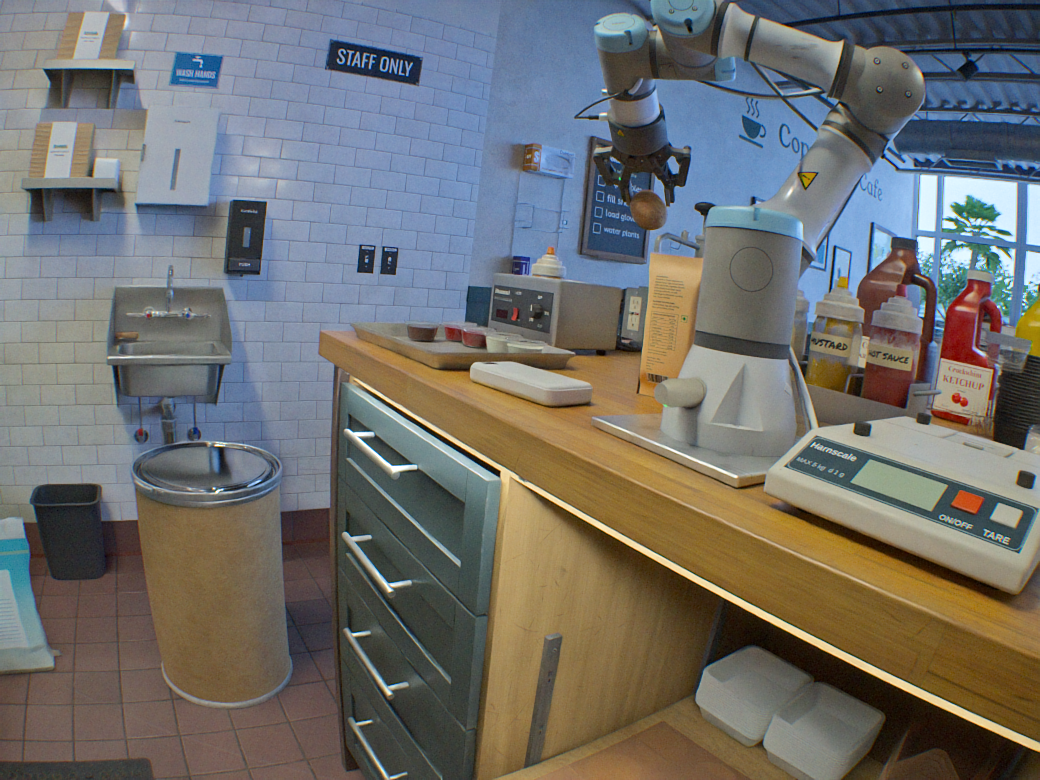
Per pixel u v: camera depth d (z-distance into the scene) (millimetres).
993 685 207
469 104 2518
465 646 717
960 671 226
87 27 1464
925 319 897
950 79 2554
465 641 716
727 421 503
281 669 1540
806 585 314
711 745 830
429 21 2321
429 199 2520
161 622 1355
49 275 1723
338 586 1151
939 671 236
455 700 746
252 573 1405
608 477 458
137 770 1043
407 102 2365
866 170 566
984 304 797
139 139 1812
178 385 1789
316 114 2173
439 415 686
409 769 908
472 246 2679
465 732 728
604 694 850
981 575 256
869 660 273
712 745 830
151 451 1495
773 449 494
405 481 868
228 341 1920
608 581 792
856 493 340
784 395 501
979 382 785
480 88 2528
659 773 719
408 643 867
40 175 1523
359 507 1017
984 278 784
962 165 3084
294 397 2373
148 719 1245
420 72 2358
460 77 2465
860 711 770
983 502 284
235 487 1359
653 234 3252
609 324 1129
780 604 328
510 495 671
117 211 1830
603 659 827
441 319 2669
